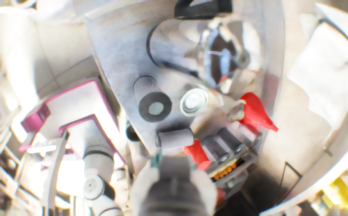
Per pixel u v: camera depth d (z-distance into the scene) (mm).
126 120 1150
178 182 102
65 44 701
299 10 201
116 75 288
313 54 160
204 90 383
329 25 76
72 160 578
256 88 524
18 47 419
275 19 310
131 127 1129
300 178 396
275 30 339
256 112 454
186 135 413
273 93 494
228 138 502
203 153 461
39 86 719
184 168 110
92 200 305
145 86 256
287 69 385
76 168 1291
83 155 451
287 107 452
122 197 1168
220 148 473
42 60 644
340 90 112
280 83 442
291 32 288
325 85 155
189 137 415
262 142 684
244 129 575
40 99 769
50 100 655
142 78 302
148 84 262
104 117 912
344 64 82
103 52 249
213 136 543
